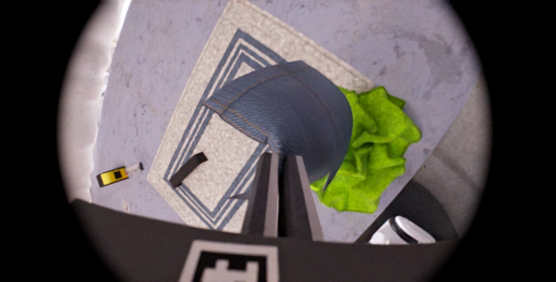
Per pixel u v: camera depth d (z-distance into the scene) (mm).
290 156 92
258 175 71
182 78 469
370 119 306
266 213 51
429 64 287
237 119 108
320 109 169
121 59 554
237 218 462
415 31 287
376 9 303
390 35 302
